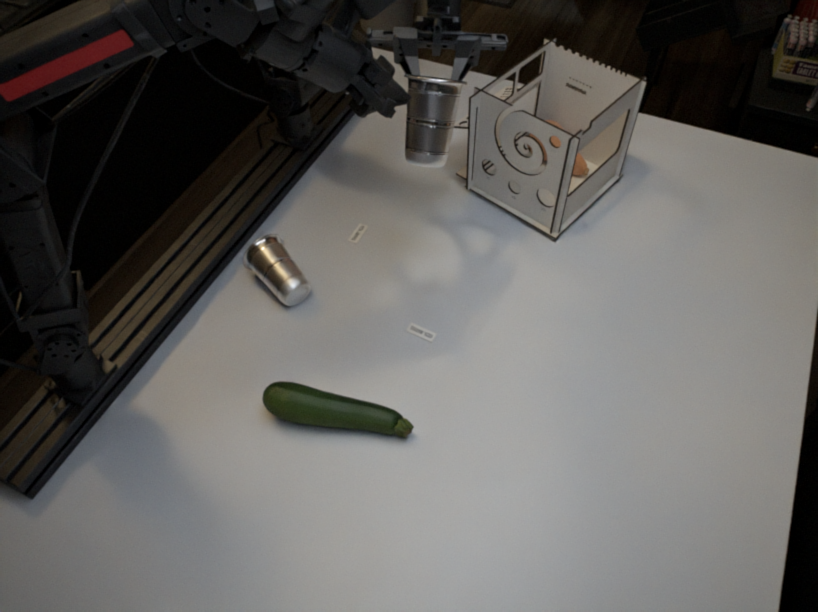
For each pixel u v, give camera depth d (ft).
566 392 3.013
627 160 3.979
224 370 3.136
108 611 2.482
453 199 3.809
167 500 2.748
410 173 3.957
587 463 2.799
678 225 3.637
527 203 3.591
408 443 2.879
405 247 3.590
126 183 7.313
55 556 2.614
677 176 3.881
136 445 2.907
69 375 2.799
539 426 2.912
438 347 3.184
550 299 3.344
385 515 2.686
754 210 3.693
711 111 9.002
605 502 2.692
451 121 2.545
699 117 8.927
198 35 1.875
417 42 2.709
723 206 3.718
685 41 10.085
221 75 8.199
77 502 2.751
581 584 2.499
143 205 7.680
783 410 2.924
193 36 1.880
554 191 3.393
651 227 3.633
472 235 3.631
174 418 2.985
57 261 2.366
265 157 3.915
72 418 2.847
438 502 2.713
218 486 2.780
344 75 2.157
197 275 3.331
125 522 2.694
